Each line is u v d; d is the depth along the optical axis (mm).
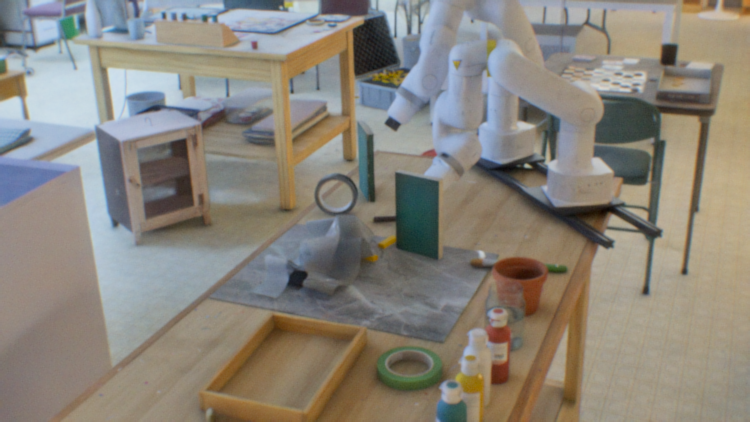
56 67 7263
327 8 6296
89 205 4495
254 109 4933
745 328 3261
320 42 4307
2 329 2062
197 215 4180
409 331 1625
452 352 1561
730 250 3864
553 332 1615
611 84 3698
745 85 6322
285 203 4351
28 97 6426
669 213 4249
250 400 1381
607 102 3303
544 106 1935
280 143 4232
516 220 2085
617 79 3770
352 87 4866
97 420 1399
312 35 4359
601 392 2909
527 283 1624
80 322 2339
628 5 4916
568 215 2051
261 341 1594
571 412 2401
